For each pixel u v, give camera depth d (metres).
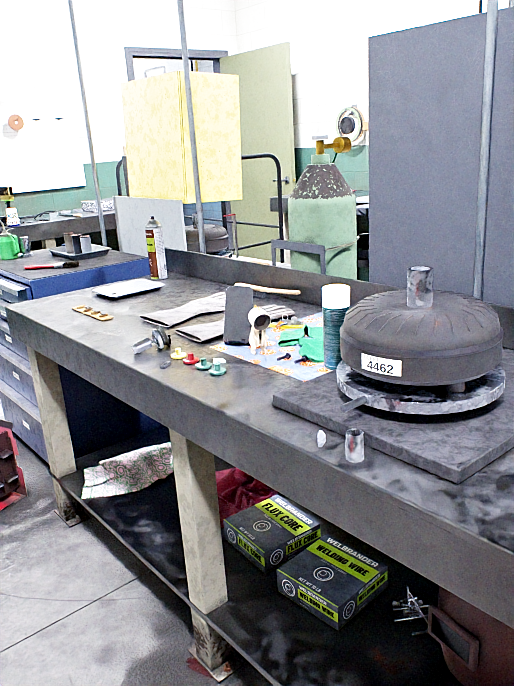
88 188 5.069
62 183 4.898
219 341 1.630
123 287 2.243
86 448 2.661
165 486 2.204
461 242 1.557
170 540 1.903
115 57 4.987
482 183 1.405
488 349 1.034
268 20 5.315
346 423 1.071
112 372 1.580
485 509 0.850
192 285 2.282
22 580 2.072
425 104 1.537
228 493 2.062
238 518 1.871
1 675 1.700
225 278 2.253
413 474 0.947
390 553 0.936
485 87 1.343
